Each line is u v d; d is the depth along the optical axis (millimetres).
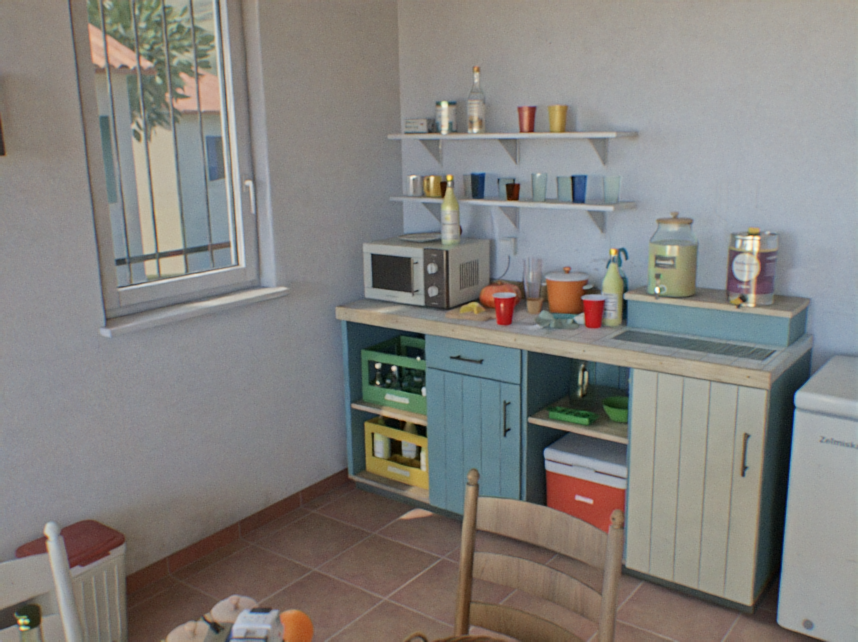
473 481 1870
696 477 2874
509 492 3374
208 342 3278
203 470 3337
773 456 2830
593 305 3213
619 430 3121
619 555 1664
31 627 1146
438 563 3302
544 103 3570
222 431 3391
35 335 2711
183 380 3204
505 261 3846
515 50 3603
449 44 3797
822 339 3081
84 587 2643
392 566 3287
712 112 3158
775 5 2955
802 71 2945
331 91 3647
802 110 2970
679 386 2845
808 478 2618
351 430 3890
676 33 3180
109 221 2942
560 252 3665
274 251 3497
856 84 2852
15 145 2585
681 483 2912
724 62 3096
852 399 2503
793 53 2951
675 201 3311
